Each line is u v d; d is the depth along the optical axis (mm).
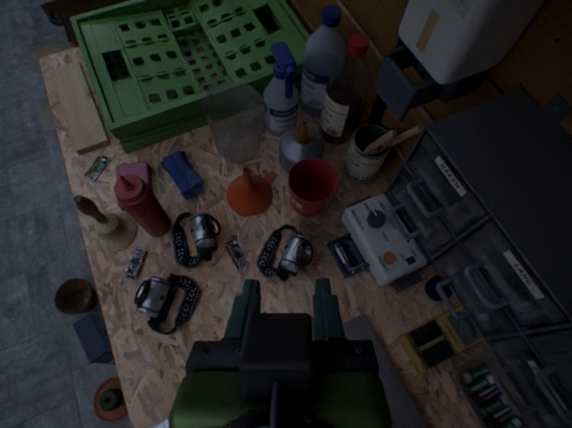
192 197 765
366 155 690
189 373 176
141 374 623
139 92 780
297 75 834
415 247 678
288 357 154
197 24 916
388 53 467
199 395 163
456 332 639
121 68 899
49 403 1439
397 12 587
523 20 379
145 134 786
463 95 490
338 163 809
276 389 150
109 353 1344
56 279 1642
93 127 812
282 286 692
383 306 681
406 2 560
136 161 799
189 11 930
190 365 181
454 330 641
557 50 384
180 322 648
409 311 678
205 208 756
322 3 793
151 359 634
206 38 959
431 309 681
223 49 860
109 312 665
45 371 1486
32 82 2113
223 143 824
